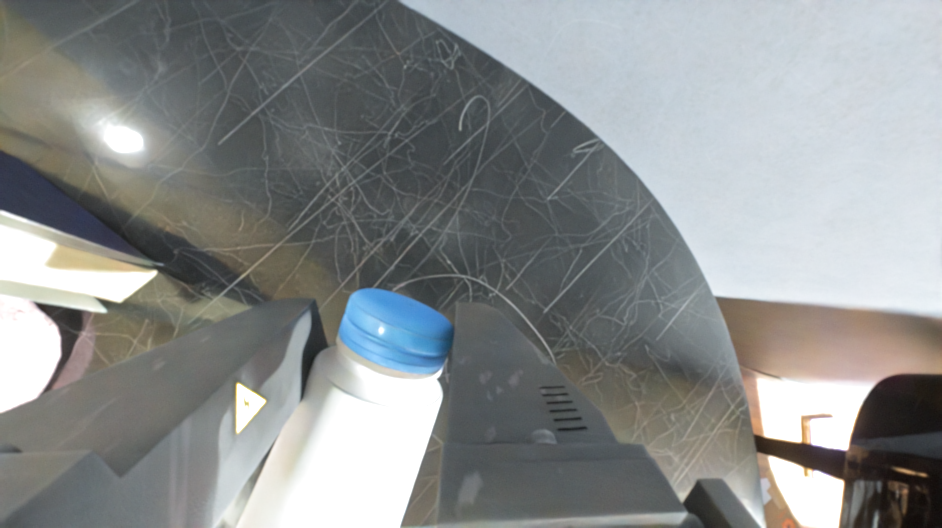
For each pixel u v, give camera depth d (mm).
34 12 212
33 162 208
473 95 274
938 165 326
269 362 82
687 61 288
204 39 232
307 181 243
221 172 231
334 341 241
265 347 81
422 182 261
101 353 210
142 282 215
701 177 417
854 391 1413
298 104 244
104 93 218
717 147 367
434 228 262
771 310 776
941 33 231
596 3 262
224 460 67
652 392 298
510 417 64
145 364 71
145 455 51
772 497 1563
